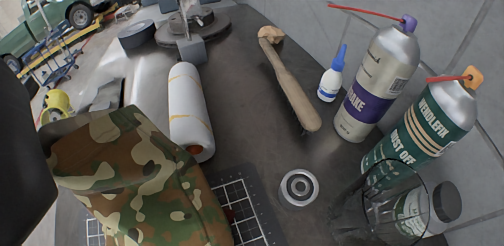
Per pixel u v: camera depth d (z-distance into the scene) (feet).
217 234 0.448
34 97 5.924
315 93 1.061
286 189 0.606
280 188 0.636
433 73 0.522
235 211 0.644
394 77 0.496
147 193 0.486
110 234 0.492
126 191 0.445
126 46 1.505
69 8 8.029
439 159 0.568
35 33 6.748
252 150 0.821
